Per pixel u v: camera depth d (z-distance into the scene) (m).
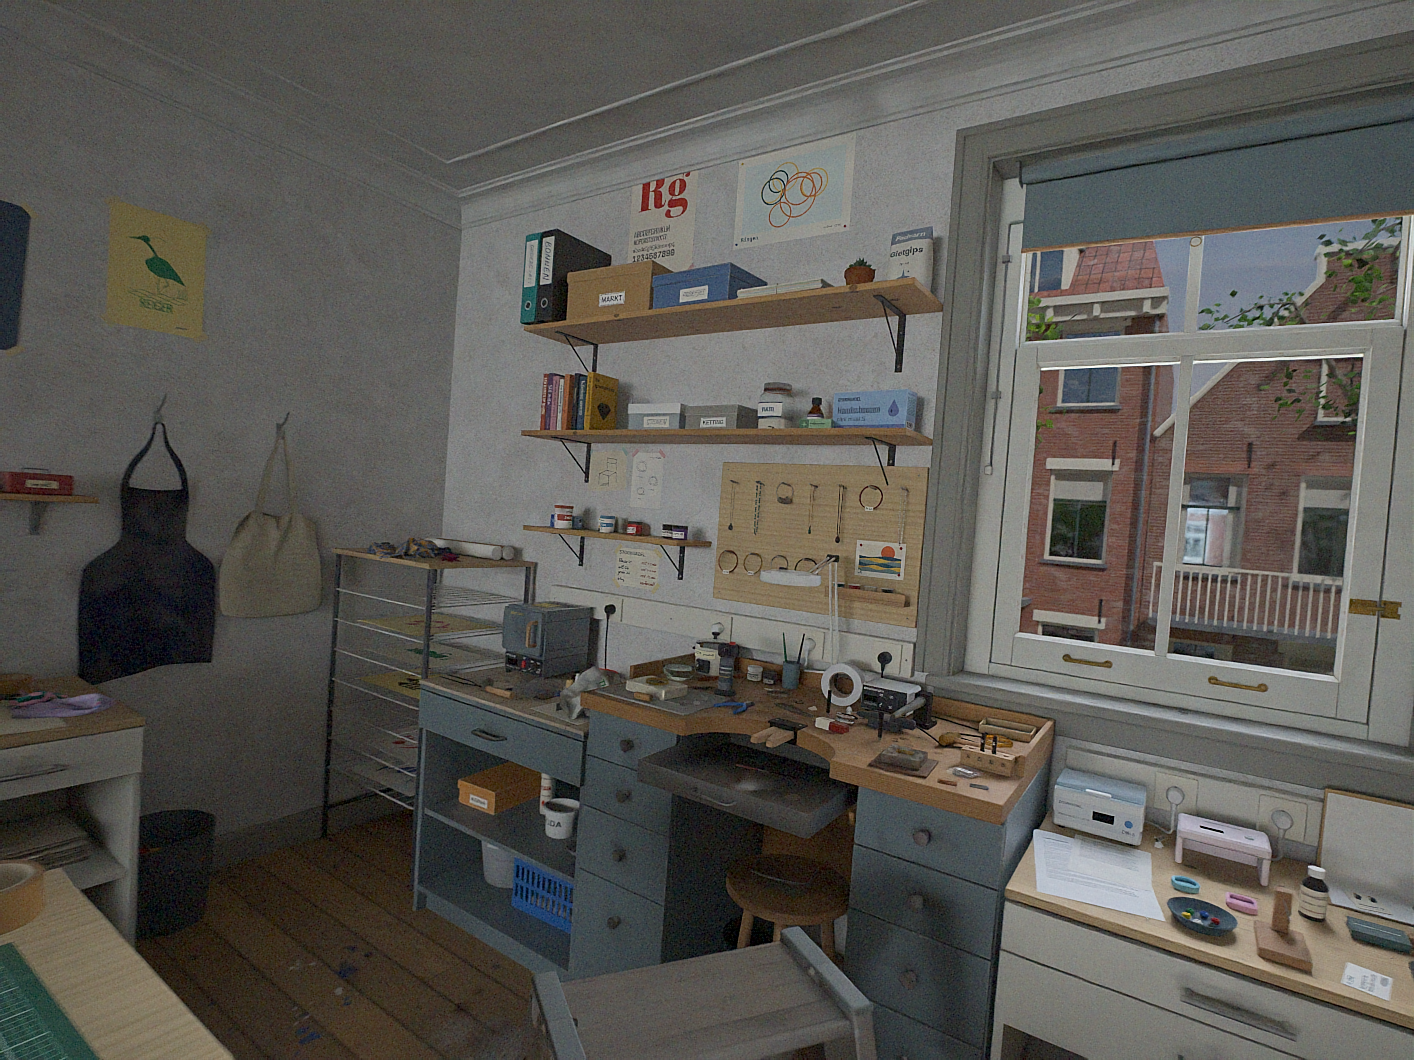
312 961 2.142
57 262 2.123
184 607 2.451
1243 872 1.483
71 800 2.174
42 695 1.909
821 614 2.242
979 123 1.997
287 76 2.299
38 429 2.118
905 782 1.447
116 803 1.958
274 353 2.652
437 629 2.797
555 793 2.650
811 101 2.208
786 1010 0.982
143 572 2.353
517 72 2.201
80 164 2.147
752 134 2.375
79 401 2.193
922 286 1.881
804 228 2.296
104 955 0.794
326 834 2.920
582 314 2.501
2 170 2.005
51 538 2.163
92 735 1.799
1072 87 1.865
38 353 2.105
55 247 2.116
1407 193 1.545
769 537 2.332
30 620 2.136
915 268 1.959
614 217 2.751
